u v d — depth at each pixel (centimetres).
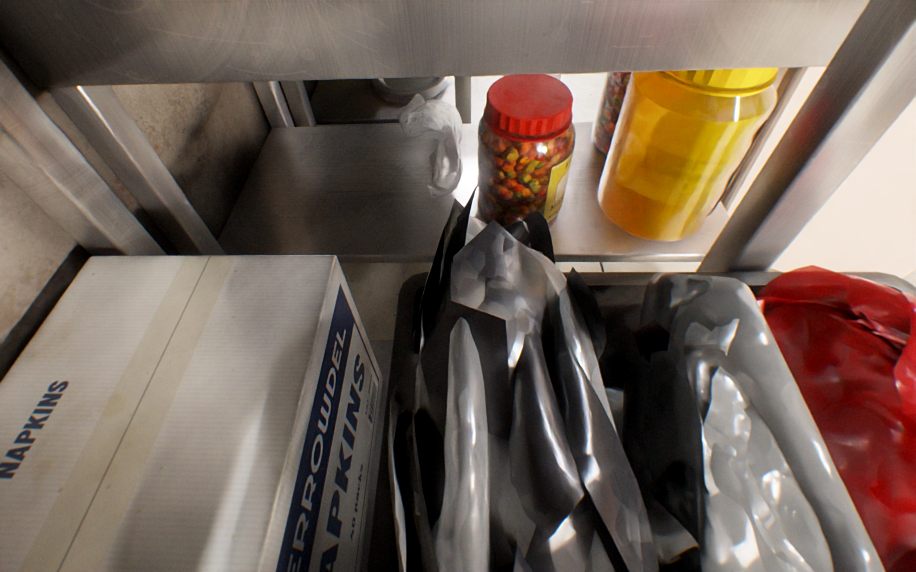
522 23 35.4
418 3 34.5
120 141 46.5
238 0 34.8
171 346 35.5
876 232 71.1
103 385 33.5
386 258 66.1
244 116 81.2
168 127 60.6
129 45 37.9
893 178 64.4
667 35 35.8
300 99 98.0
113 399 32.8
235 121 78.1
